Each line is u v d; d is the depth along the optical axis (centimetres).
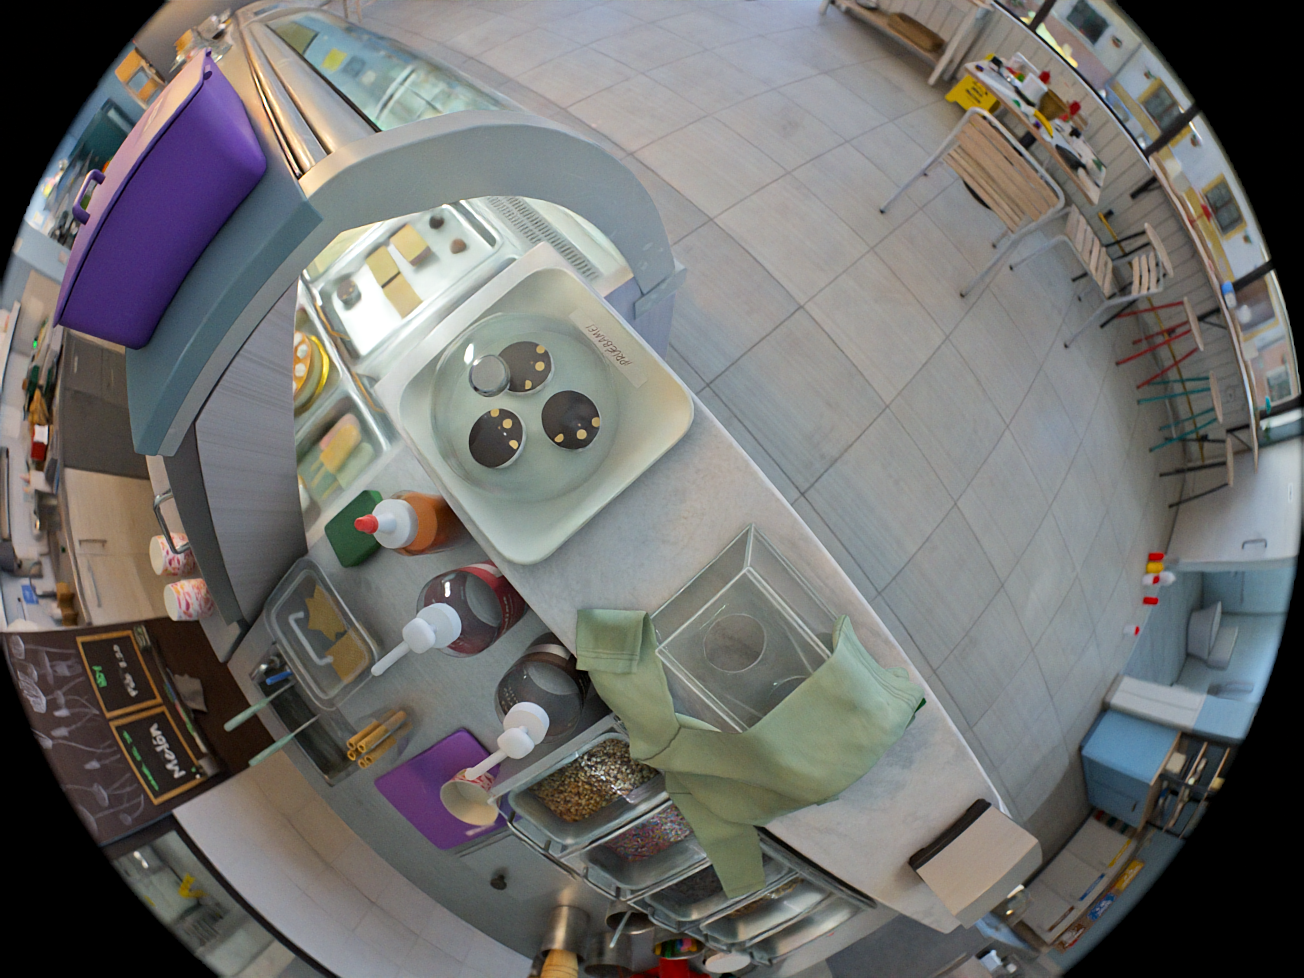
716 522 38.8
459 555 54.2
